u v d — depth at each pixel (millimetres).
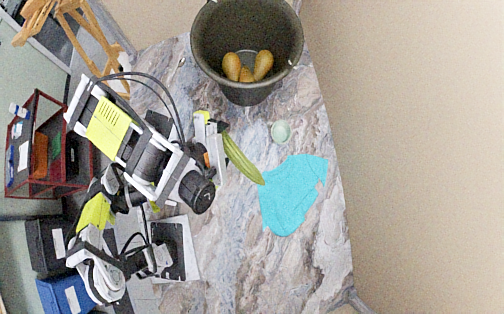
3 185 461
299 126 658
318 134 657
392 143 353
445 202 208
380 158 406
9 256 388
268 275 593
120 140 247
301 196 605
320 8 517
